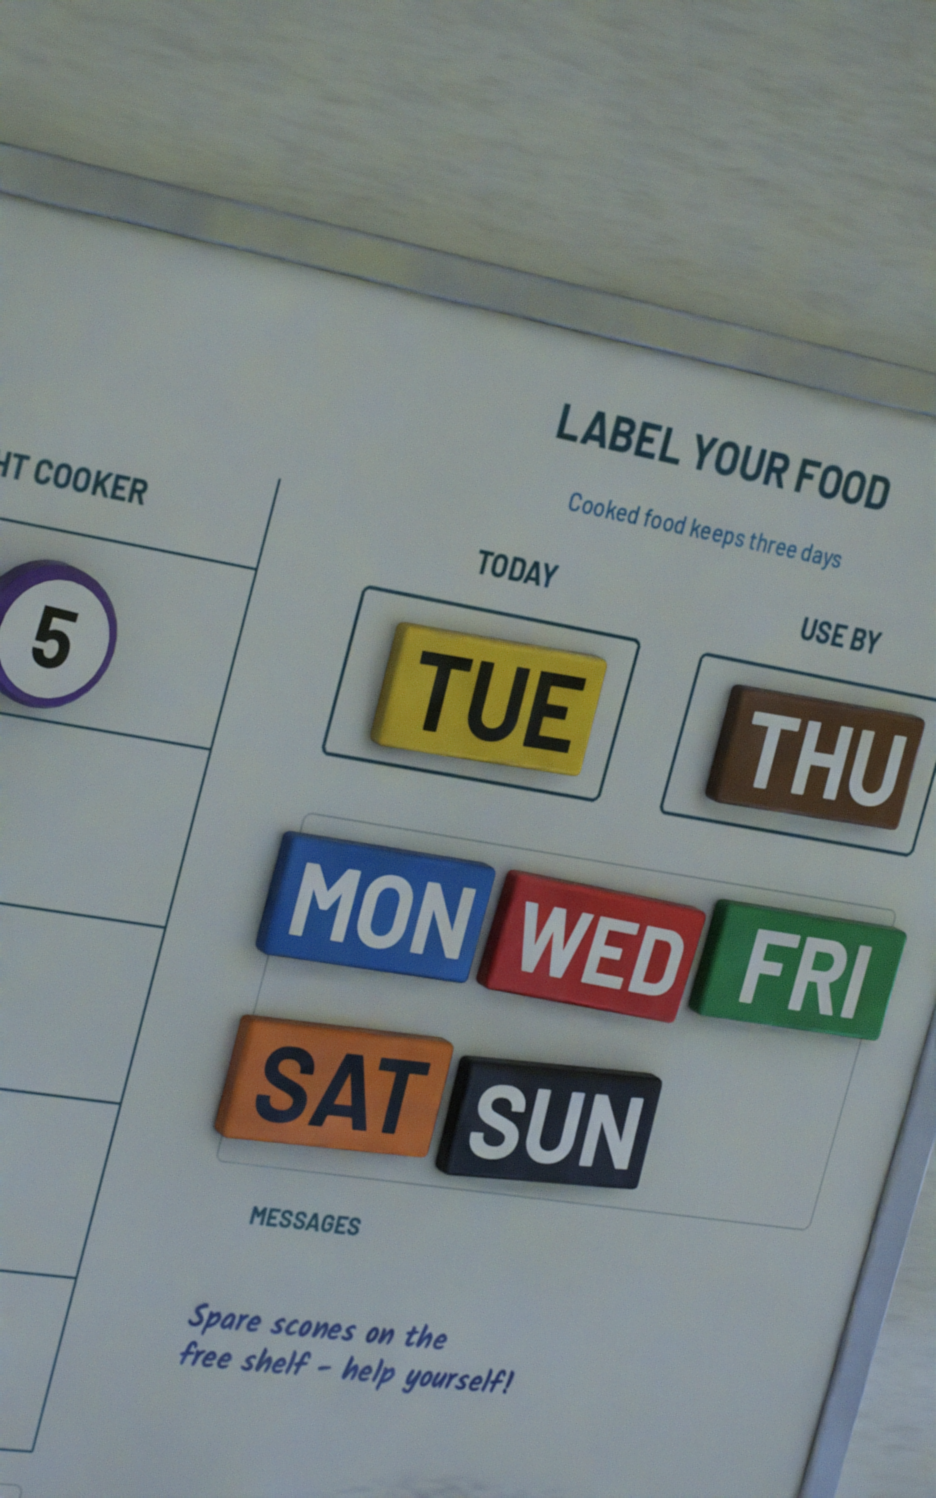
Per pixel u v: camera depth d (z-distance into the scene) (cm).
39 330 113.3
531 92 119.9
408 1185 125.1
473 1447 128.4
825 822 129.0
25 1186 119.1
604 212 121.9
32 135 113.2
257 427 117.0
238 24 115.2
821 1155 131.9
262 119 116.2
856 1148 132.5
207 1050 120.8
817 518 126.3
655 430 123.0
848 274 126.3
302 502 118.2
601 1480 130.9
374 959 121.8
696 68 122.2
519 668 121.8
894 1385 137.1
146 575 116.4
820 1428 134.2
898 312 127.4
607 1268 129.1
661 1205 129.5
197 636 117.6
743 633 126.0
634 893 126.4
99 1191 120.3
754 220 124.3
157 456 115.8
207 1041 120.8
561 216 121.3
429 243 119.5
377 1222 124.9
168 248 114.5
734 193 123.8
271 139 116.5
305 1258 124.0
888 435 126.8
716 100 122.8
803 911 129.4
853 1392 134.2
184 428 115.9
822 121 124.6
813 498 126.1
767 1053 130.1
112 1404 122.1
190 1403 123.3
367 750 121.0
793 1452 134.2
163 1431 123.1
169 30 114.3
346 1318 125.2
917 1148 133.2
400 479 119.4
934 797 130.7
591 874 125.5
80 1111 119.4
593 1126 126.7
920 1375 137.5
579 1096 126.2
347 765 120.8
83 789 117.1
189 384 115.7
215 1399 123.7
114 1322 121.5
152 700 117.4
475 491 120.6
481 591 121.5
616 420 122.3
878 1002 130.6
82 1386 121.5
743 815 127.6
